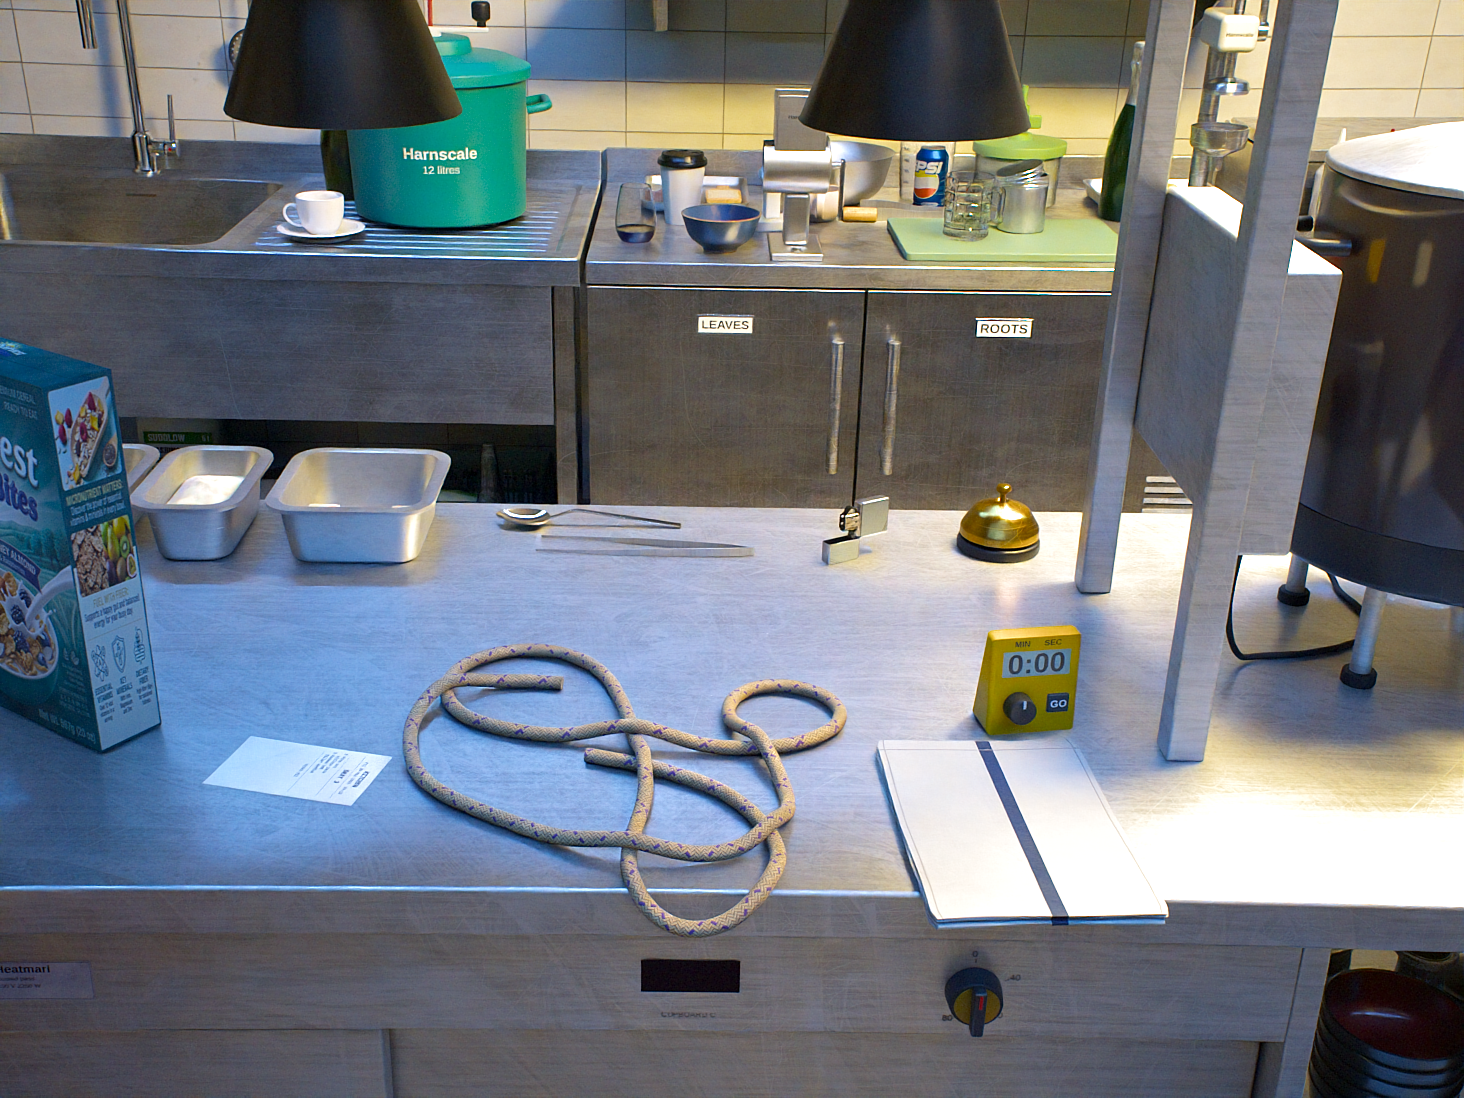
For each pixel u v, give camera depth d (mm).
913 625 1485
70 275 2748
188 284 2755
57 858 1127
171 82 3296
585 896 1104
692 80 3299
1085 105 3328
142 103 3256
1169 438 1377
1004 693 1293
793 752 1273
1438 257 1225
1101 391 1487
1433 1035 1404
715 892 1105
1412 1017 1420
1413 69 3309
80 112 3320
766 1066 1220
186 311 2774
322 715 1312
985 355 2811
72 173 3277
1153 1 1351
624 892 1104
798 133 2711
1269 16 3262
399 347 2803
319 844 1146
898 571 1594
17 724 1292
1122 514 1742
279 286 2757
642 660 1410
